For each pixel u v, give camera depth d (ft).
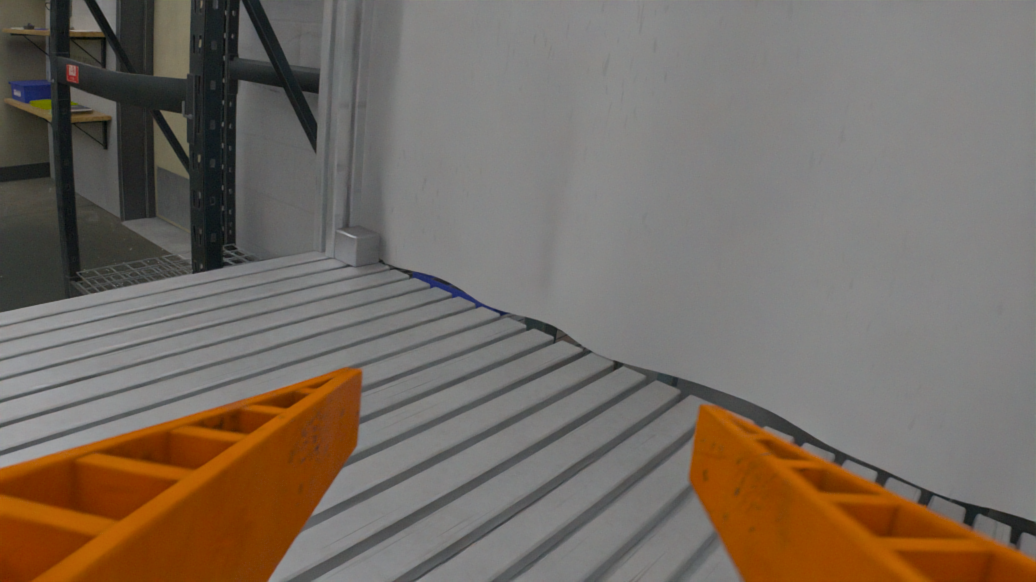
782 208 1.707
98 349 1.687
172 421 0.290
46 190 11.987
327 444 0.388
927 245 1.448
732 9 1.633
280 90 7.275
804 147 1.641
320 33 6.681
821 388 1.692
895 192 1.486
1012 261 1.321
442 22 2.262
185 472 0.234
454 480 1.384
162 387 1.562
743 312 1.827
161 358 1.719
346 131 2.467
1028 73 1.237
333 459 0.405
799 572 0.274
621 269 1.956
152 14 9.880
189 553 0.214
